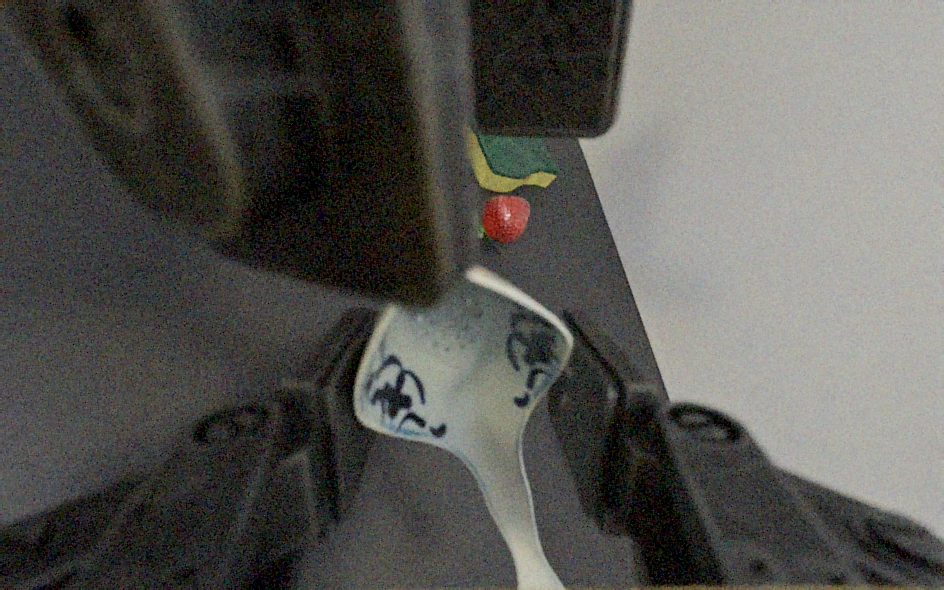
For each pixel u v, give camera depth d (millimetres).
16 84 180
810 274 314
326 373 63
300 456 54
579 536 254
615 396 61
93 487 139
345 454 67
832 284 302
